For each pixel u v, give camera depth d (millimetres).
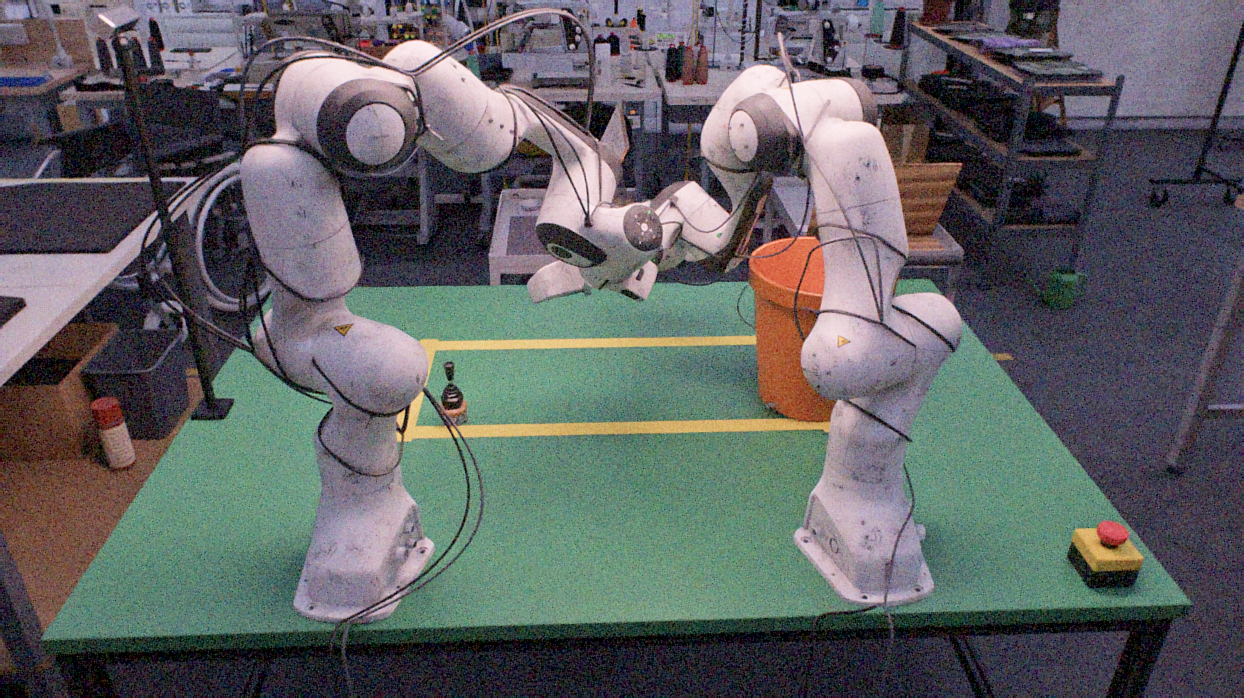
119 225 2320
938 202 2417
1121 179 5481
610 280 1418
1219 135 6326
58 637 1226
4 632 1858
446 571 1341
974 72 6194
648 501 1486
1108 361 3552
